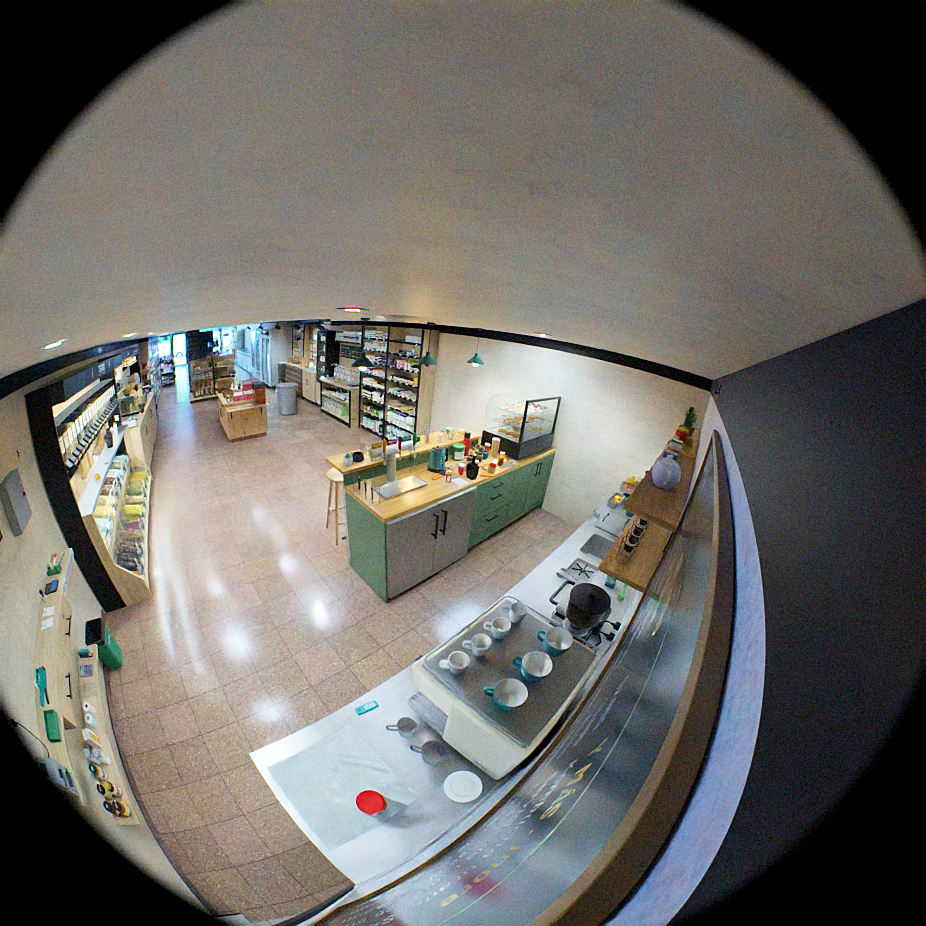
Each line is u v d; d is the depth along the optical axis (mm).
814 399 91
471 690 754
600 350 3295
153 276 140
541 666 821
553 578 1817
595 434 3605
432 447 2976
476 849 168
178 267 140
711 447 708
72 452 1261
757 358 252
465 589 2851
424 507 2504
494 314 758
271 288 345
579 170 55
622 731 172
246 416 5258
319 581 2673
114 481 2477
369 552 2536
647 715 149
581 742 275
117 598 1564
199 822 462
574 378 3622
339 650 2050
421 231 133
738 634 116
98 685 670
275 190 71
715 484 362
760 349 198
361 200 91
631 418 3250
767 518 129
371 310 1105
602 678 590
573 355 3553
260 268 205
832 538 52
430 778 738
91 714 460
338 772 697
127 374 4194
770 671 54
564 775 210
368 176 71
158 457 4248
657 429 3063
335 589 2622
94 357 2196
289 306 774
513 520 3819
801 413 109
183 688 1303
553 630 917
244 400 5114
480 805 615
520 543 3595
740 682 82
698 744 69
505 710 675
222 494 3651
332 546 3157
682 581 342
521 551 3459
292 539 3139
